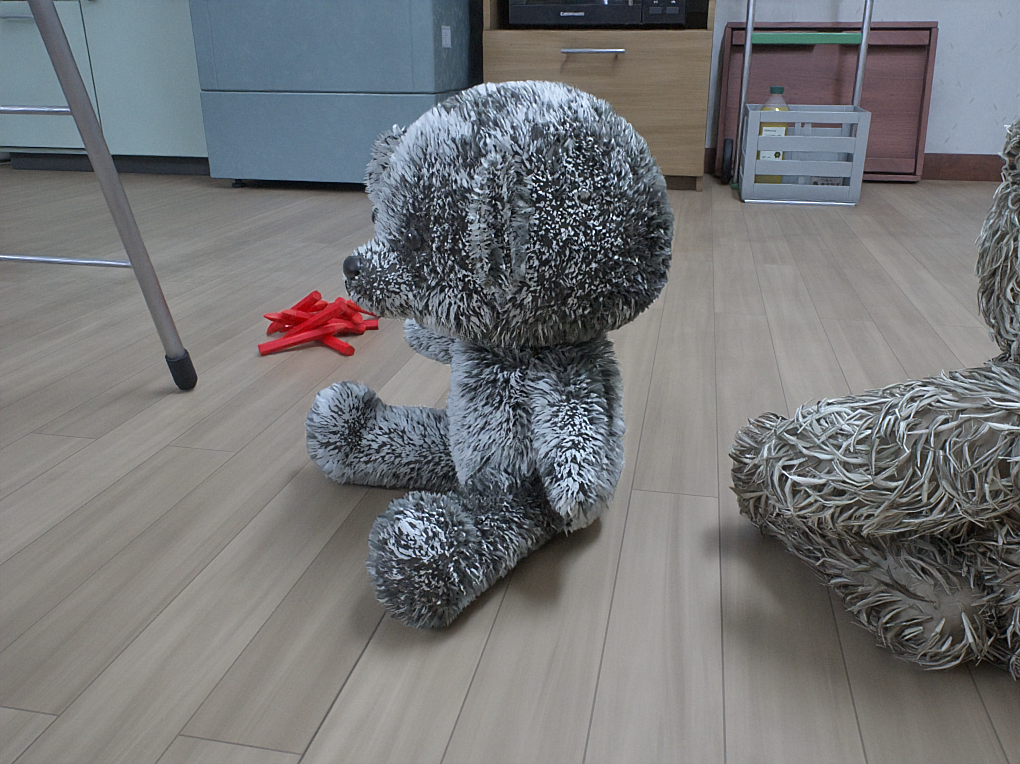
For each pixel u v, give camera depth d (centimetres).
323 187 239.0
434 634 55.1
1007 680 51.2
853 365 103.3
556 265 53.0
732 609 57.7
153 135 253.3
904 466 46.1
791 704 49.3
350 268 57.0
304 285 137.8
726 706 49.1
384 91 216.8
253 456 79.3
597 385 59.6
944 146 256.0
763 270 148.9
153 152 255.2
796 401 92.5
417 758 45.4
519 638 54.7
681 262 154.3
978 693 50.2
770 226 187.3
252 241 169.9
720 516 69.3
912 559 50.0
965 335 114.7
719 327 117.5
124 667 52.0
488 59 230.8
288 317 108.5
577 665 52.3
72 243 167.4
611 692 50.1
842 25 244.9
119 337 112.2
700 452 80.5
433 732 47.1
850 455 47.8
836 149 208.6
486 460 65.1
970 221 194.0
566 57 226.8
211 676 51.3
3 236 173.5
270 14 215.3
